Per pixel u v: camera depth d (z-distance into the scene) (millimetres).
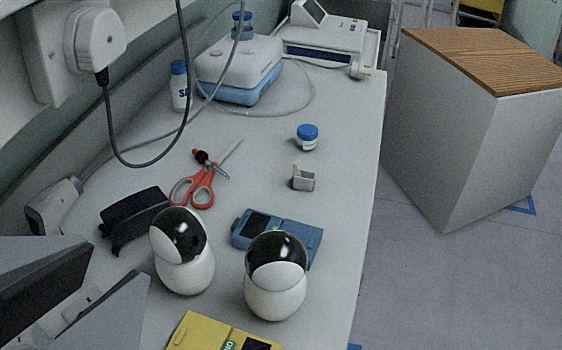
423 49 1560
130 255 536
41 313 60
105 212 529
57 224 414
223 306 484
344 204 632
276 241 404
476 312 1419
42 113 551
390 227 1783
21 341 354
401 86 1785
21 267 51
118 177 662
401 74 1760
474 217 1785
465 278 1554
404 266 1612
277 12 1808
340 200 639
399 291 1515
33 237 62
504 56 1536
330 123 808
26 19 209
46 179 569
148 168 683
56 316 445
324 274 528
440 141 1615
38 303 57
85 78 277
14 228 505
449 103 1500
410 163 1868
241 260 542
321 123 806
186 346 412
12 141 495
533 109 1386
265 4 1594
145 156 708
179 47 932
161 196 560
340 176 684
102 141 712
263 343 421
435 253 1665
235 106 846
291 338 453
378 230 1768
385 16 1646
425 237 1737
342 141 762
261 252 399
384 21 1664
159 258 450
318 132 781
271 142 751
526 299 1446
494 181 1630
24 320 53
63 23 234
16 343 351
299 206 626
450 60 1423
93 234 561
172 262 430
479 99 1331
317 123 806
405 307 1455
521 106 1331
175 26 920
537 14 3052
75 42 238
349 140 765
